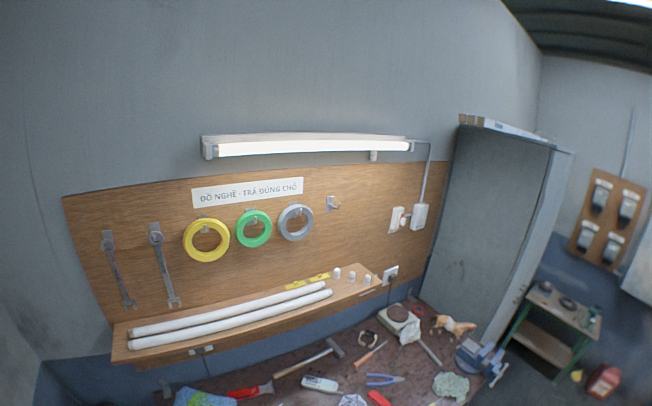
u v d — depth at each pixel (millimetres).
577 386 1235
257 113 590
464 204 1086
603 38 2905
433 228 1189
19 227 323
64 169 373
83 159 396
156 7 365
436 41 809
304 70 609
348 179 795
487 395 1415
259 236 670
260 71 553
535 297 1614
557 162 778
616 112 1071
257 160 635
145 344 478
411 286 1318
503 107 1267
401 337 1025
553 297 1588
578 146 1423
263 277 753
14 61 208
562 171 931
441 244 1228
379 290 1123
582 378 1288
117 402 594
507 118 1341
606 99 1118
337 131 732
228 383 773
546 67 1490
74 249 431
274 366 879
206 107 519
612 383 945
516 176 853
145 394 657
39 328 388
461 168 1072
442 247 1224
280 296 719
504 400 1340
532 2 3171
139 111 438
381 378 855
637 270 949
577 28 3286
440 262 1245
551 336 1649
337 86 677
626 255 1122
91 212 427
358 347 1002
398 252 1092
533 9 3501
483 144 957
